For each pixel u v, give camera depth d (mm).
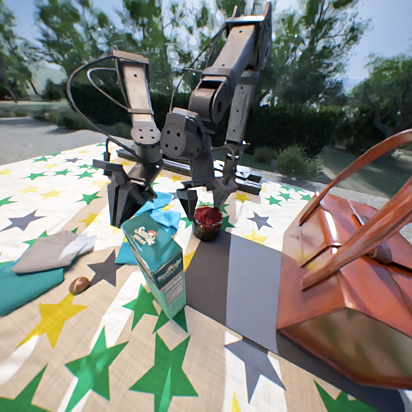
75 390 169
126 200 278
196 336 217
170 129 226
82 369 182
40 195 451
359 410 175
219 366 194
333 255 156
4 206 399
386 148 167
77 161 673
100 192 491
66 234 332
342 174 215
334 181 226
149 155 292
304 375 194
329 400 179
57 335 205
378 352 144
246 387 182
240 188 572
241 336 221
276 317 242
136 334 213
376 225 125
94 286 259
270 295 269
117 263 297
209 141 295
